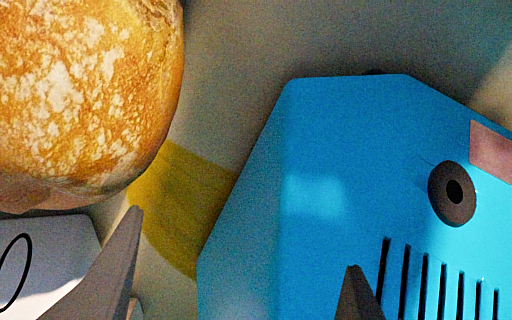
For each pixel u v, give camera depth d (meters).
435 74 0.274
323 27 0.268
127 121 0.234
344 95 0.268
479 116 0.274
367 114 0.263
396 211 0.248
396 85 0.266
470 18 0.260
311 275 0.245
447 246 0.251
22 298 0.309
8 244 0.328
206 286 0.314
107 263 0.142
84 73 0.221
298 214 0.253
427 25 0.263
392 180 0.252
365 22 0.265
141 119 0.238
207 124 0.298
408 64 0.273
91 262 0.329
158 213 0.328
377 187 0.252
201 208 0.324
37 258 0.320
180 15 0.254
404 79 0.267
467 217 0.254
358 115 0.264
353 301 0.157
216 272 0.305
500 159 0.271
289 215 0.253
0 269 0.321
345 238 0.248
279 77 0.282
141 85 0.234
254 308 0.260
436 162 0.260
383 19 0.263
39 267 0.317
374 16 0.263
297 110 0.268
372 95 0.266
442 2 0.257
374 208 0.250
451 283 0.247
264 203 0.271
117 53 0.225
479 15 0.259
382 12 0.262
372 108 0.264
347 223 0.249
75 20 0.217
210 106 0.292
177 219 0.329
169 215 0.328
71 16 0.216
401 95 0.264
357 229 0.248
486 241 0.257
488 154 0.269
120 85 0.228
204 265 0.322
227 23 0.271
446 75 0.274
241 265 0.280
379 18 0.263
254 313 0.259
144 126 0.240
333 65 0.276
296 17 0.266
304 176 0.258
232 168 0.309
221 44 0.276
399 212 0.248
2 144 0.221
